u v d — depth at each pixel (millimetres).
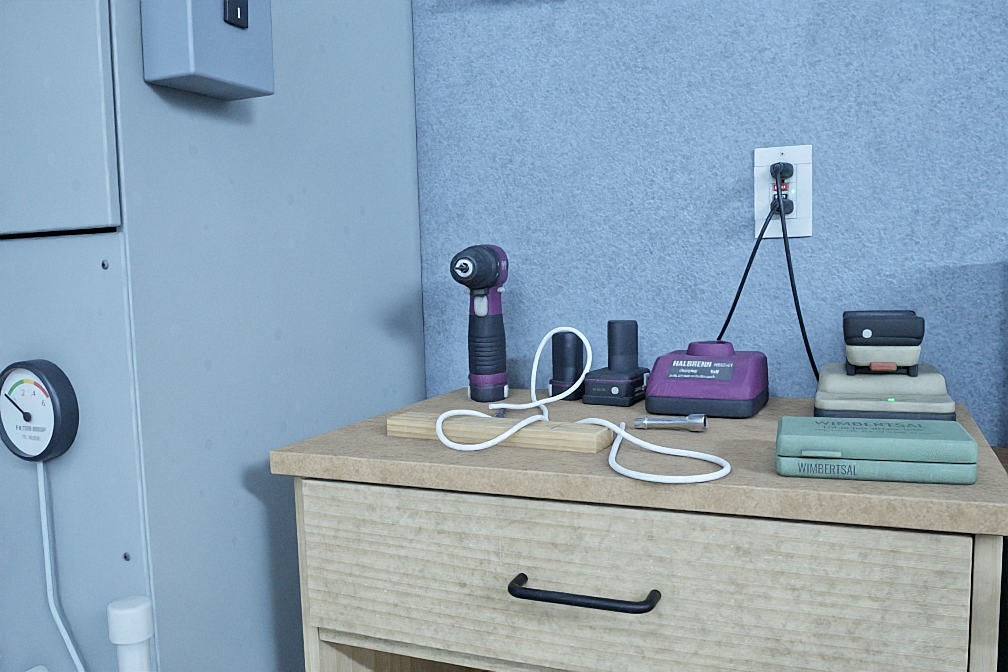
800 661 666
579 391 1107
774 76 1066
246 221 927
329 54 1064
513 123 1211
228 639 905
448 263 1274
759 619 676
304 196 1022
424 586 798
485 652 779
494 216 1237
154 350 808
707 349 1001
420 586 800
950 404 823
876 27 1014
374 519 813
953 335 1014
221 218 891
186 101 842
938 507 611
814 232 1066
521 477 742
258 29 847
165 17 771
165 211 819
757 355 1001
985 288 995
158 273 812
